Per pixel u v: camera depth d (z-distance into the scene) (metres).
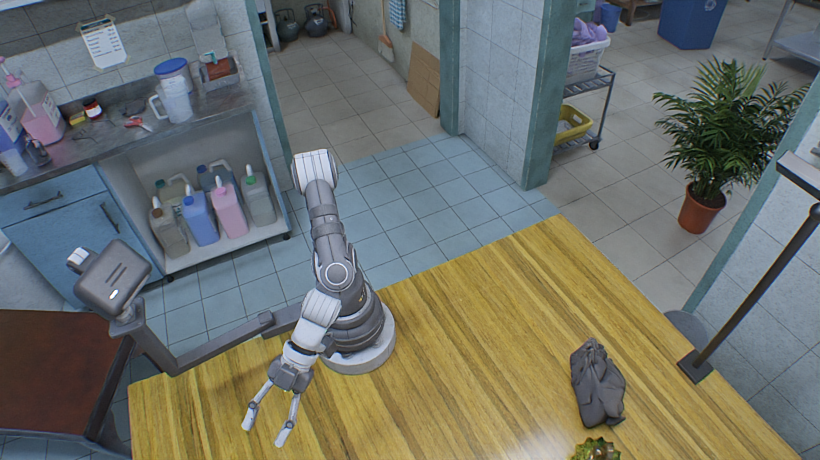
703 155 1.875
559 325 0.909
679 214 2.294
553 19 1.844
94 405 1.171
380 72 3.740
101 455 1.464
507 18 2.112
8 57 1.503
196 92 1.830
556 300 0.957
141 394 0.806
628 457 0.692
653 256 2.134
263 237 2.198
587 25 2.296
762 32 4.605
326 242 0.549
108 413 1.232
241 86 1.836
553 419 0.760
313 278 2.130
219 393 0.815
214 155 2.232
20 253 1.735
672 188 2.513
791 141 1.056
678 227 2.273
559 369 0.834
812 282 1.112
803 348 1.187
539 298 0.963
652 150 2.802
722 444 0.685
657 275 2.043
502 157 2.646
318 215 0.560
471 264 1.044
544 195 2.508
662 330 0.878
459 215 2.414
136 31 1.705
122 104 1.813
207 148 2.188
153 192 2.181
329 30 4.583
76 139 1.569
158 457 0.713
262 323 0.773
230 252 2.271
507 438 0.740
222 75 1.813
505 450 0.724
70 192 1.551
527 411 0.775
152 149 2.041
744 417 0.716
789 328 1.219
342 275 0.537
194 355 0.723
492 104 2.540
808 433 1.232
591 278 0.995
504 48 2.232
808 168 0.495
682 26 3.949
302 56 4.097
